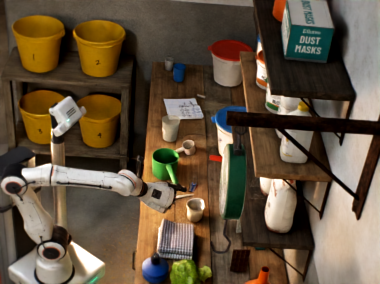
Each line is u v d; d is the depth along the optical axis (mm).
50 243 2654
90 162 4553
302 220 2404
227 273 2692
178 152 3274
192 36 4064
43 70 3872
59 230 2710
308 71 2024
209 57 4151
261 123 1667
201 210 2866
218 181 3159
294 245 2302
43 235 2636
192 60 4163
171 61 3914
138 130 4483
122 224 4090
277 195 2252
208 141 3413
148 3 3934
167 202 2658
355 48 1982
